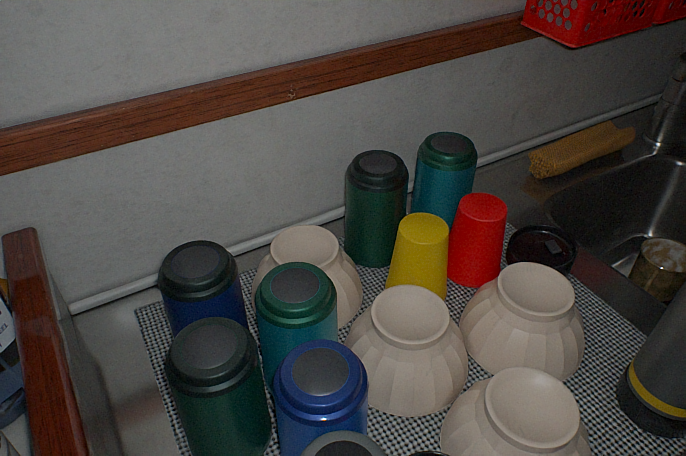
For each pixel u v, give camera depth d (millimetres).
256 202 771
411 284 684
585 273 765
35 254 582
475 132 931
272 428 581
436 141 748
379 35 717
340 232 834
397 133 837
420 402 583
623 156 1001
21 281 551
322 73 681
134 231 695
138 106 585
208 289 547
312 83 682
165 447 567
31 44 519
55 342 492
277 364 562
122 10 542
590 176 951
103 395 614
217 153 692
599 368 640
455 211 771
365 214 713
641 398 567
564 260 720
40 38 520
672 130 1000
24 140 545
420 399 581
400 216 730
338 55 686
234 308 583
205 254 571
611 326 688
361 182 692
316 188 815
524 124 990
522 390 527
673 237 1050
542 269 649
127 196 661
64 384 458
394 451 561
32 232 611
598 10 722
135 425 586
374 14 695
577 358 624
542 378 533
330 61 678
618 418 592
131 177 650
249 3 604
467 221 690
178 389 465
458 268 733
